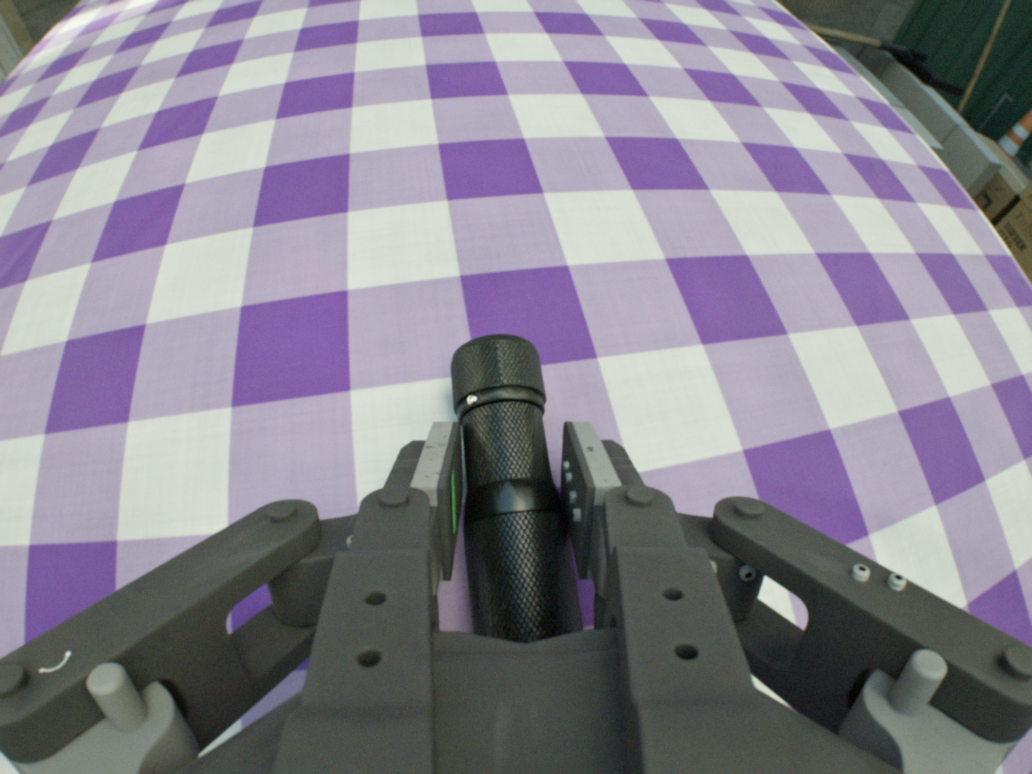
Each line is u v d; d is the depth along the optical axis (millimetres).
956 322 180
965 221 223
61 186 180
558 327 158
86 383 135
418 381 145
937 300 185
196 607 53
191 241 166
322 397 141
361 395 142
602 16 282
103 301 151
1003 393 164
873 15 1277
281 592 72
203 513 122
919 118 1277
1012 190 1111
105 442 127
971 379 165
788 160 219
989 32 1293
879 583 55
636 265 173
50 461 122
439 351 151
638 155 205
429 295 160
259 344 147
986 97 1609
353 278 161
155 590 54
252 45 242
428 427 139
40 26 835
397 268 165
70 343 142
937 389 161
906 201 220
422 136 200
